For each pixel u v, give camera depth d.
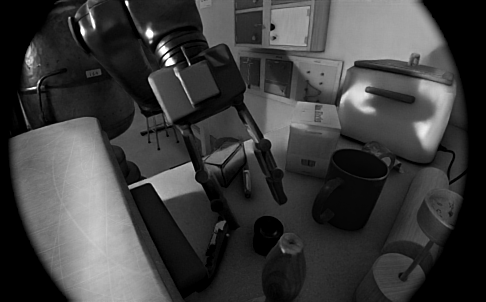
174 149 2.296
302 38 0.975
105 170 0.137
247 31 1.252
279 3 1.008
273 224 0.267
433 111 0.371
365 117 0.494
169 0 0.197
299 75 1.201
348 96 0.516
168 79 0.204
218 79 0.212
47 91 0.495
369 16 0.824
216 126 2.244
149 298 0.067
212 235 0.271
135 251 0.084
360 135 0.518
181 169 0.432
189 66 0.188
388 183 0.383
